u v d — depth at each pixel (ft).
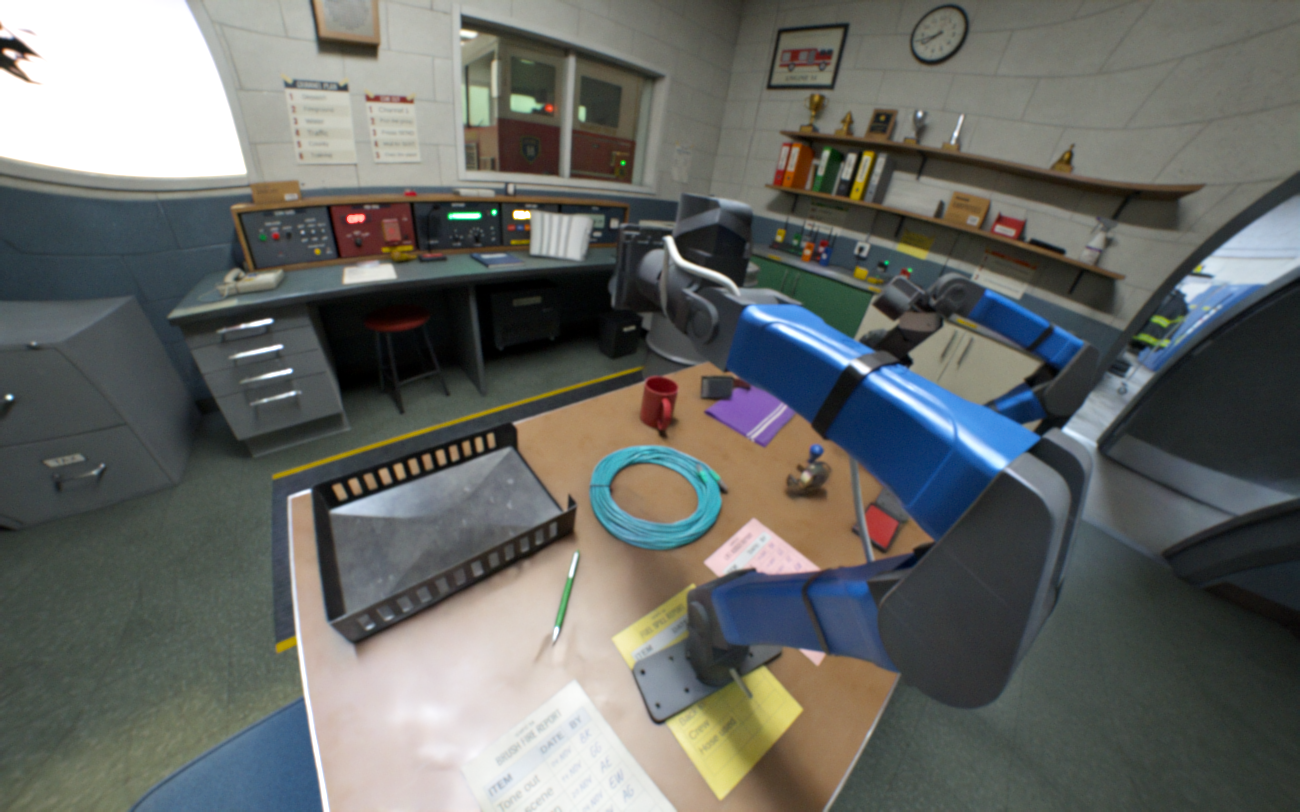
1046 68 4.511
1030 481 0.366
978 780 2.617
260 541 3.805
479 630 1.419
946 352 6.186
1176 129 3.870
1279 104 3.516
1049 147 4.830
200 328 3.613
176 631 2.784
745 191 9.788
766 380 0.829
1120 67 4.029
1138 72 3.949
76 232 3.528
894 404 0.572
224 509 4.033
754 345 0.826
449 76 5.448
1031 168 4.720
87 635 2.619
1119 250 4.547
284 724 1.544
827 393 0.693
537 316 8.095
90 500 3.518
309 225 4.806
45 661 2.466
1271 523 4.334
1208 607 4.391
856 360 0.636
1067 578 4.680
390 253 5.820
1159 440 7.274
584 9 6.067
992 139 5.428
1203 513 6.548
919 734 2.986
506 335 7.830
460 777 1.000
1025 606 0.368
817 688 1.363
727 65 8.702
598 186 8.350
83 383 3.090
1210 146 3.757
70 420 3.142
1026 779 2.612
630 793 1.029
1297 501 4.266
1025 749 2.811
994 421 0.509
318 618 1.323
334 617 1.226
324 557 1.409
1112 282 4.725
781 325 0.775
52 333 2.977
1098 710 3.108
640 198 9.318
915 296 1.884
